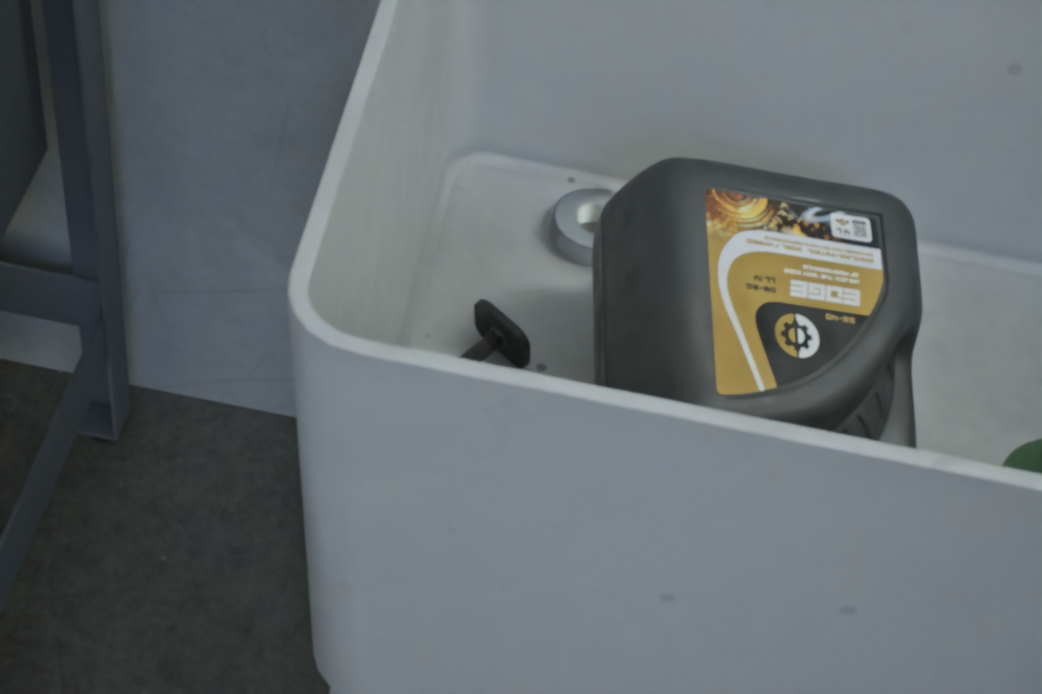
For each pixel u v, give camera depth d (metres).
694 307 0.908
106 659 1.476
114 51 1.336
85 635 1.489
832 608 0.746
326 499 0.745
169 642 1.496
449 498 0.720
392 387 0.658
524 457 0.684
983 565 0.698
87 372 1.457
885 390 0.967
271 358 1.616
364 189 0.782
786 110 1.113
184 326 1.597
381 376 0.653
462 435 0.678
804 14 1.056
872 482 0.660
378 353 0.643
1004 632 0.740
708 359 0.895
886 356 0.937
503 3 1.082
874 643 0.767
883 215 0.977
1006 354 1.123
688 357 0.894
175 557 1.555
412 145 0.946
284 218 1.459
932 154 1.124
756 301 0.923
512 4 1.081
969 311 1.146
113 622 1.501
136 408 1.663
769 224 0.950
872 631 0.758
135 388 1.680
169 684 1.469
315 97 1.343
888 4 1.043
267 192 1.436
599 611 0.783
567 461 0.682
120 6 1.298
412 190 0.983
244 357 1.621
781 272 0.937
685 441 0.657
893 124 1.110
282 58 1.315
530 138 1.161
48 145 1.431
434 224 1.124
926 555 0.698
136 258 1.530
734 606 0.759
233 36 1.305
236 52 1.318
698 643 0.793
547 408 0.653
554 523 0.724
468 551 0.755
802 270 0.943
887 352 0.938
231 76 1.338
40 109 1.316
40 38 1.336
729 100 1.114
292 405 1.670
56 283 1.500
